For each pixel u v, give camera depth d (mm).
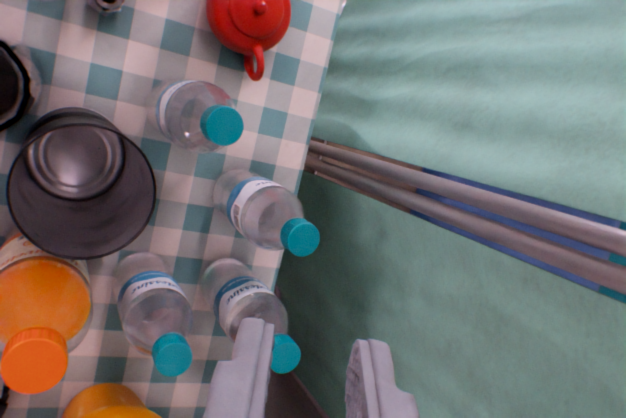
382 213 704
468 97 643
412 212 1180
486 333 570
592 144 473
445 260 606
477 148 584
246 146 657
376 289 770
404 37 851
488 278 545
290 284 1139
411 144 678
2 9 528
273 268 708
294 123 675
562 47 563
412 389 747
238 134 438
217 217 662
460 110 638
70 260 478
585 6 568
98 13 562
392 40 879
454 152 606
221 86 629
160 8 584
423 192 1167
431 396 704
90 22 560
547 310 481
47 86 557
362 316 835
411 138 687
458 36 734
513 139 551
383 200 1641
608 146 460
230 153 651
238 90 638
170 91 505
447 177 1164
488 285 547
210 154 641
